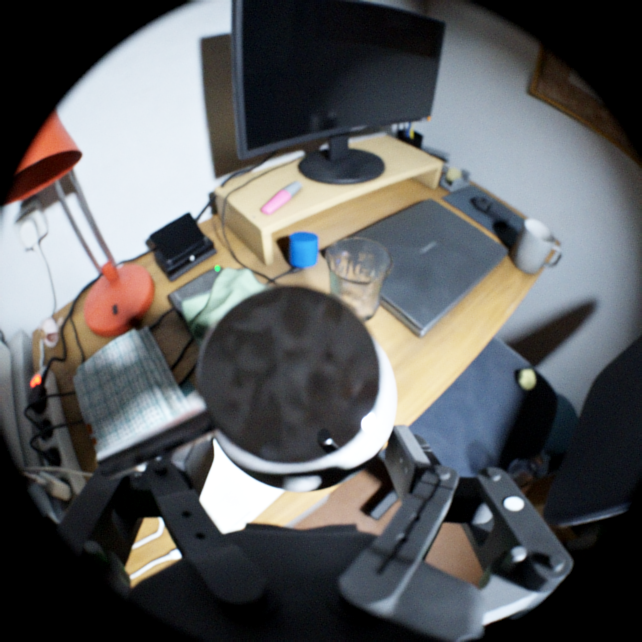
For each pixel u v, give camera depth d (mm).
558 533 720
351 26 349
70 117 296
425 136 902
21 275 392
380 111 545
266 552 62
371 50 412
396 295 506
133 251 605
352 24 346
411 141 781
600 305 689
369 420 60
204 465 115
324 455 57
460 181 768
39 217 341
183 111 467
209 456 124
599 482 299
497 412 669
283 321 64
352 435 59
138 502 79
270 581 52
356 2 307
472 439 630
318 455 57
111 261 477
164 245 520
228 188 581
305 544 66
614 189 491
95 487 67
